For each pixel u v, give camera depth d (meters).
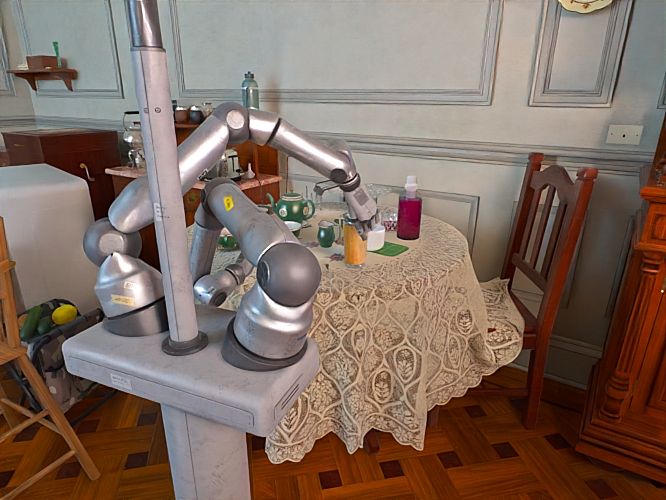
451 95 2.034
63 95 3.750
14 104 3.960
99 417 1.878
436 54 2.025
